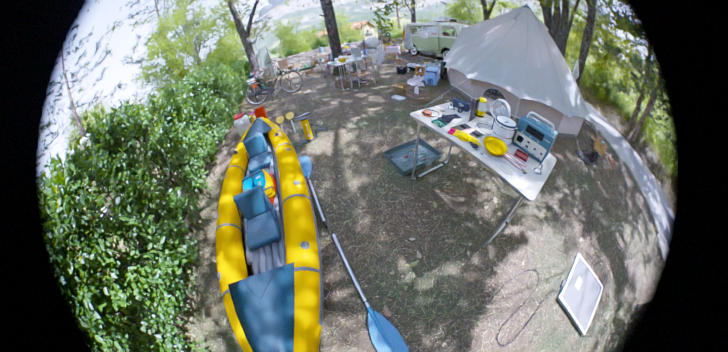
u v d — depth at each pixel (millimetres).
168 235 921
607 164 1111
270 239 1251
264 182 1608
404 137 2280
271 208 1448
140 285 417
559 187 1237
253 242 1226
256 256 1209
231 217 1349
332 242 1343
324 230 1433
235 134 3336
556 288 606
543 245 903
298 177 1618
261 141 2148
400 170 1775
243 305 740
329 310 951
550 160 704
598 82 2738
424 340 722
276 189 1797
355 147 2252
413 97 3122
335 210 1568
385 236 1325
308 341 611
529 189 607
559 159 1531
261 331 622
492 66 2396
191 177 1624
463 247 1133
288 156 1860
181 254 1024
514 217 1188
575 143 1701
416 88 3192
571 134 1805
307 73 6982
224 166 2429
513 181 663
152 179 900
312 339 630
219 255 1019
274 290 825
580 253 660
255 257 1196
